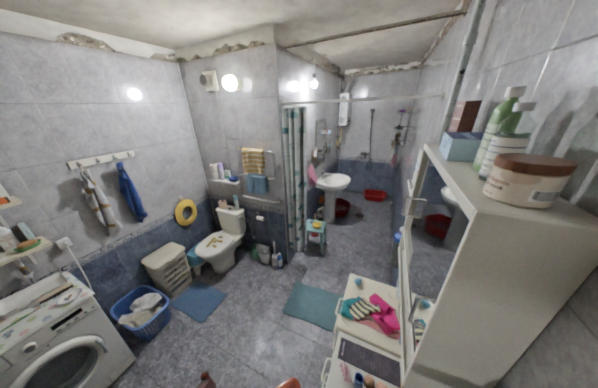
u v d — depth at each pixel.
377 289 1.237
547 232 0.283
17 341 1.052
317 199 3.388
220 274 2.492
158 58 1.942
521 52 0.534
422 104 2.222
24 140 1.296
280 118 1.840
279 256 2.468
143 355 1.694
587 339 0.271
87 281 1.657
